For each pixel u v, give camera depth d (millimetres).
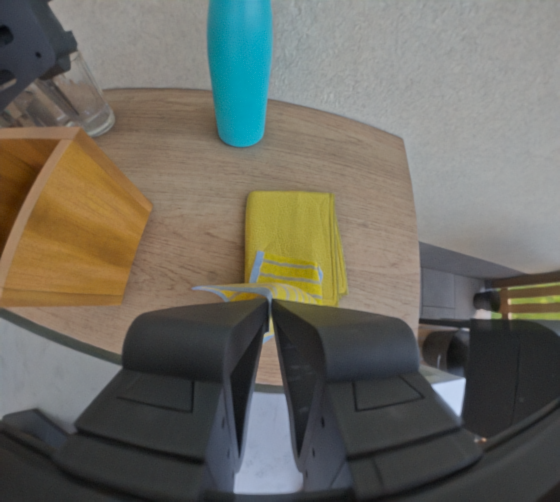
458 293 1312
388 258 263
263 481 194
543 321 350
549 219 411
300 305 68
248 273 216
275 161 274
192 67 258
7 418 137
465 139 296
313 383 58
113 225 166
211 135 272
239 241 239
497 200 430
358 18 164
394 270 260
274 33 201
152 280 212
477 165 345
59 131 95
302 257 230
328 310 54
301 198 246
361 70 236
